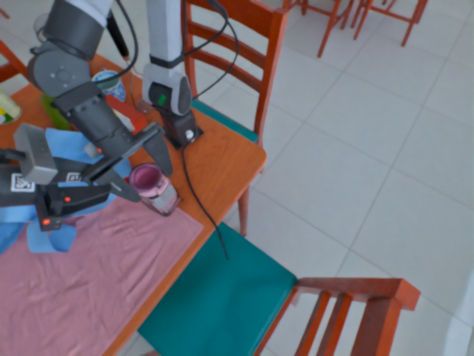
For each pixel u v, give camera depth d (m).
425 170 1.483
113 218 0.564
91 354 0.447
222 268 0.799
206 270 0.798
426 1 2.001
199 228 0.553
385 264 1.237
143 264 0.518
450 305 1.154
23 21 2.165
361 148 1.555
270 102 1.732
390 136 1.598
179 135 0.612
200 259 0.812
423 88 1.795
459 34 2.084
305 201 1.392
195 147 0.654
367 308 0.414
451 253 1.262
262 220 1.341
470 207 1.376
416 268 1.228
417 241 1.289
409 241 1.289
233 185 0.603
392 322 0.345
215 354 0.693
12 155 0.286
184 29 0.491
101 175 0.394
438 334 1.101
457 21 2.166
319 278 0.629
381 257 1.252
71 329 0.465
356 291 0.446
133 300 0.487
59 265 0.517
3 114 0.668
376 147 1.559
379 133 1.609
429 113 1.687
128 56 0.580
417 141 1.580
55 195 0.333
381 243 1.285
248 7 0.731
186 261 0.525
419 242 1.287
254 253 0.817
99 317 0.474
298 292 0.801
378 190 1.423
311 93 1.772
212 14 2.214
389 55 1.960
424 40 2.046
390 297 0.363
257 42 2.034
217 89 1.790
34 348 0.451
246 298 0.753
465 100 1.741
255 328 0.720
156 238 0.543
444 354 1.068
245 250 0.820
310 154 1.535
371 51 1.982
